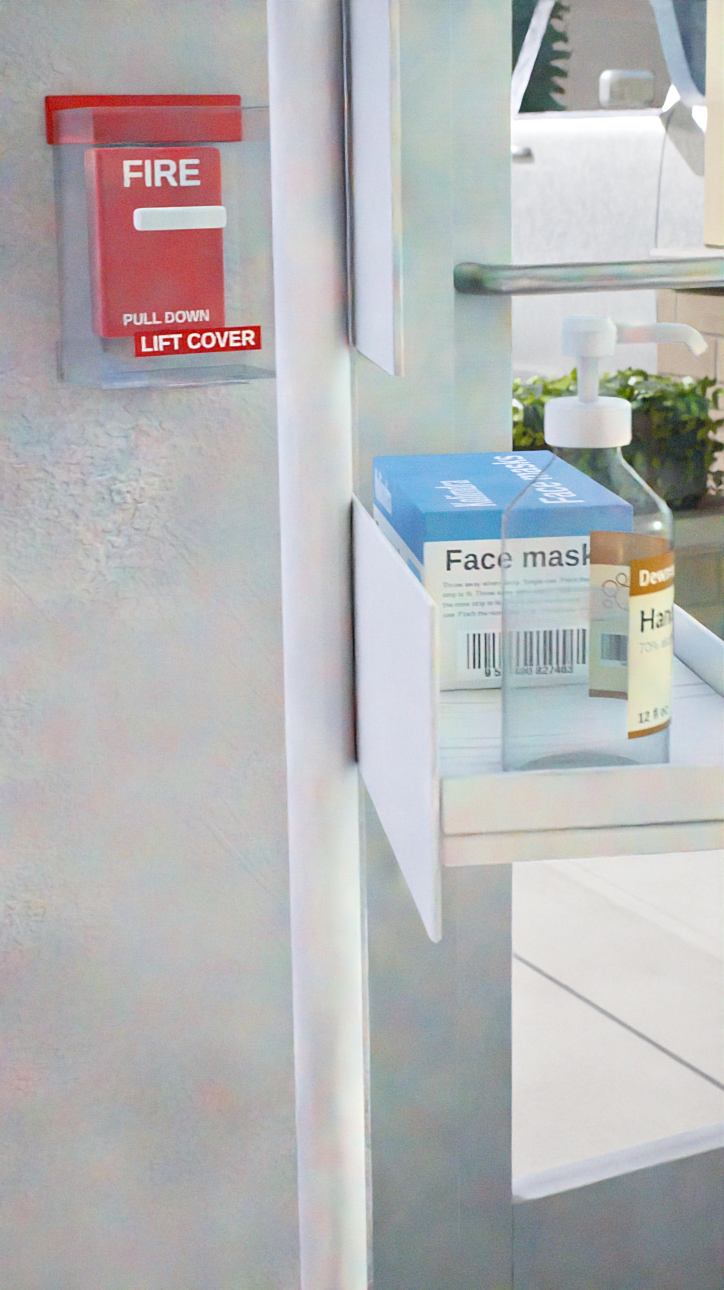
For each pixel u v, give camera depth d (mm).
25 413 1390
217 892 1529
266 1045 1575
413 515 970
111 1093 1521
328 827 981
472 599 948
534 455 1108
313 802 979
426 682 744
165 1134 1549
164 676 1475
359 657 954
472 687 958
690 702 930
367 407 1552
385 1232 1710
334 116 912
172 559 1460
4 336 1373
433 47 1519
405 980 1670
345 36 921
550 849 758
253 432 1470
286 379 938
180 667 1480
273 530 1492
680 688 955
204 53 1398
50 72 1353
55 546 1419
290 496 950
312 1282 1040
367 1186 1643
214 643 1488
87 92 1367
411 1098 1695
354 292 930
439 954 1680
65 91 1360
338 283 929
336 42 907
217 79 1406
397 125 791
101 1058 1512
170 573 1462
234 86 1413
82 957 1489
